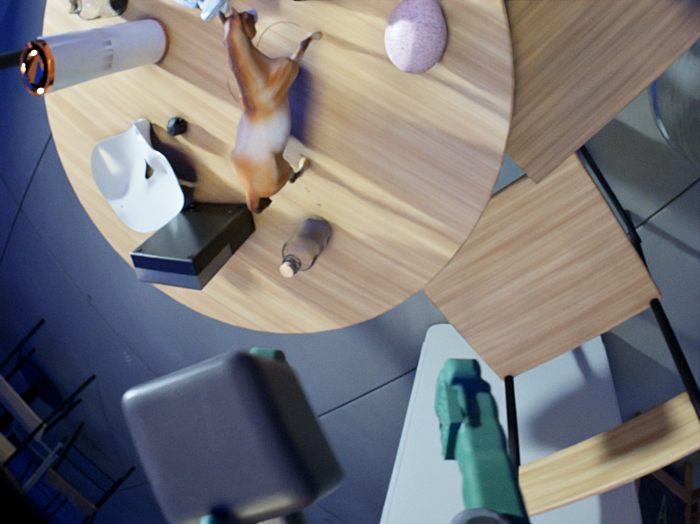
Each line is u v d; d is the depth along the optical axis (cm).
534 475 68.6
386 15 50.4
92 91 57.4
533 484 66.7
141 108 56.9
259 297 62.3
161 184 58.3
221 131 56.2
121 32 45.4
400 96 52.5
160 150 58.2
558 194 82.8
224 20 37.2
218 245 50.0
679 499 135.6
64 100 58.5
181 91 55.5
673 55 58.3
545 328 90.4
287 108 44.4
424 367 125.3
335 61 52.3
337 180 56.0
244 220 56.4
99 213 62.9
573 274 86.6
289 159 56.0
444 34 46.5
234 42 37.3
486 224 85.8
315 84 53.3
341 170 55.6
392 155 54.4
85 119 58.7
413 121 53.1
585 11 58.4
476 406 17.3
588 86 60.8
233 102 55.0
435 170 54.3
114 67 44.8
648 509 119.7
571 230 84.3
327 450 6.4
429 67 47.4
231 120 55.7
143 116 57.2
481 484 12.9
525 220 84.7
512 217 84.9
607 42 59.0
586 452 66.8
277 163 43.9
